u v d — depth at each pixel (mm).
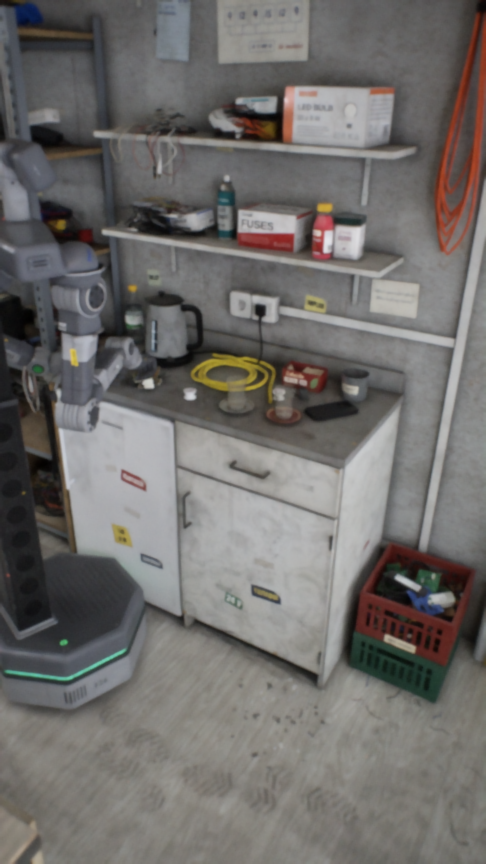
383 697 2176
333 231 2033
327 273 2100
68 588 2247
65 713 2103
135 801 1853
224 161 2123
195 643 2369
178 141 1916
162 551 2319
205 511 2106
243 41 1934
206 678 2233
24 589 1989
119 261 2511
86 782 1900
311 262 1880
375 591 2318
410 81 1757
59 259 1459
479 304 1900
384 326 2057
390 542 2349
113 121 2273
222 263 2283
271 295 2218
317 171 1983
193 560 2233
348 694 2184
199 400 2058
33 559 1966
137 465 2201
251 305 2243
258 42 1914
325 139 1738
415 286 1970
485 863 1721
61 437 2278
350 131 1696
